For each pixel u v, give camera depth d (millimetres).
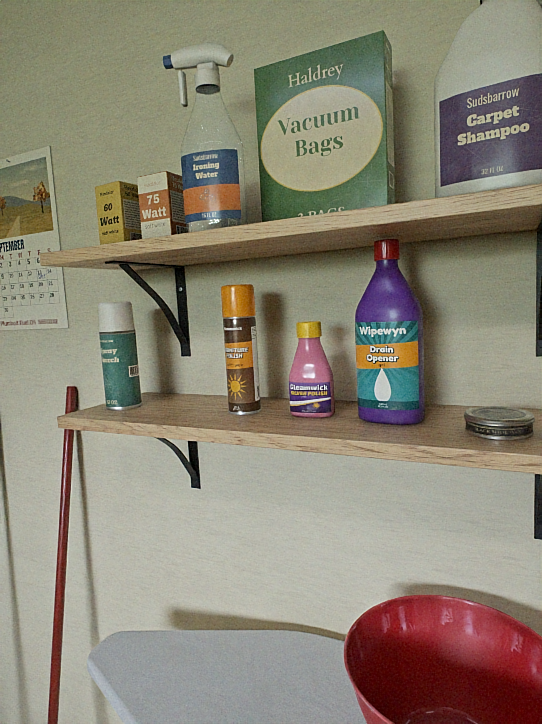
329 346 876
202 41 912
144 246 734
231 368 800
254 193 904
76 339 1160
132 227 873
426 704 736
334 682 804
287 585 982
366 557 897
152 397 1008
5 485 1358
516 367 745
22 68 1126
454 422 684
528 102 545
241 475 998
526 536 770
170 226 812
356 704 758
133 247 744
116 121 1025
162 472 1093
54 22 1066
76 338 1160
